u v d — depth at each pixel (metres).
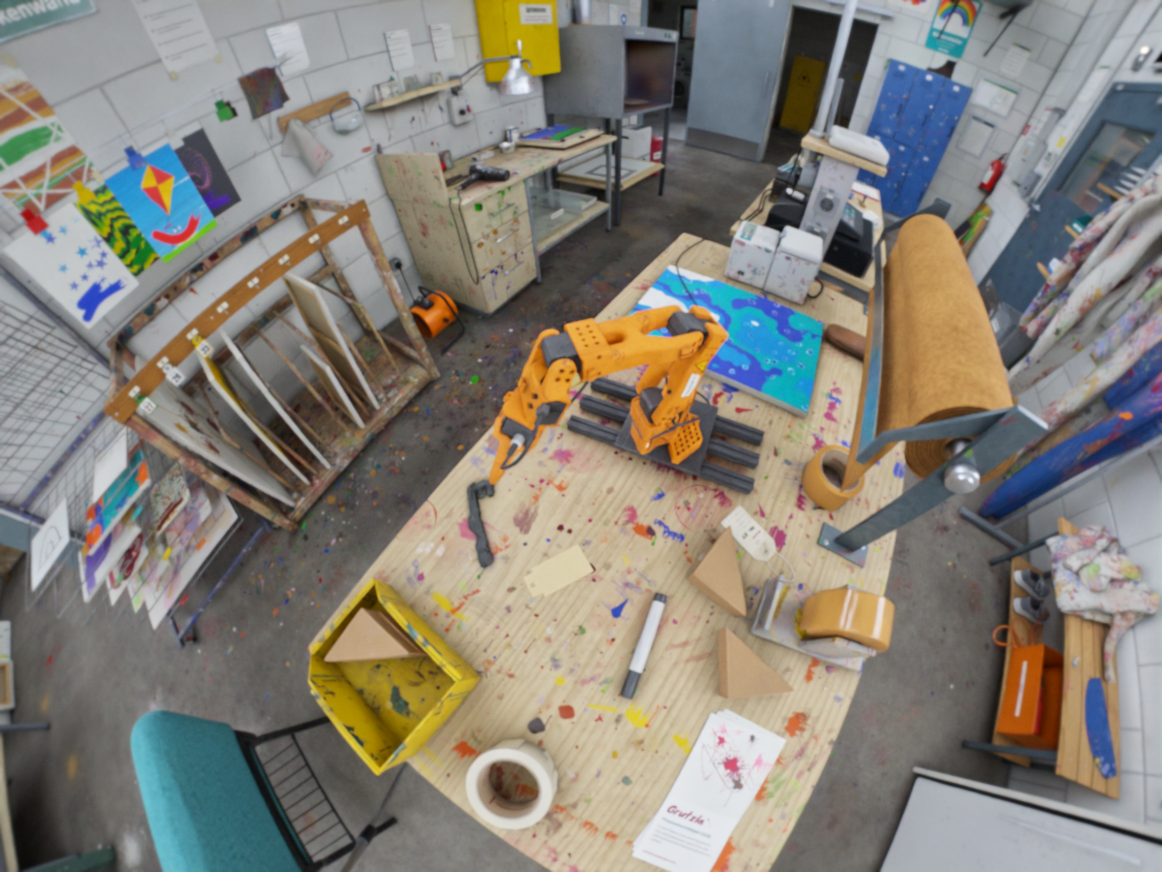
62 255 0.386
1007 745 0.645
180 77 0.575
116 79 0.420
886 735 0.876
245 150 0.938
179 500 0.978
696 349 0.358
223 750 0.462
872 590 0.440
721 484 0.545
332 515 1.444
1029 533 1.195
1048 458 0.930
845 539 0.465
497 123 1.969
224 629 1.107
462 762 0.344
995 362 0.272
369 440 1.631
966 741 0.768
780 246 0.717
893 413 0.386
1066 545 0.705
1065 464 0.844
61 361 0.607
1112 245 0.685
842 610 0.331
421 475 1.555
